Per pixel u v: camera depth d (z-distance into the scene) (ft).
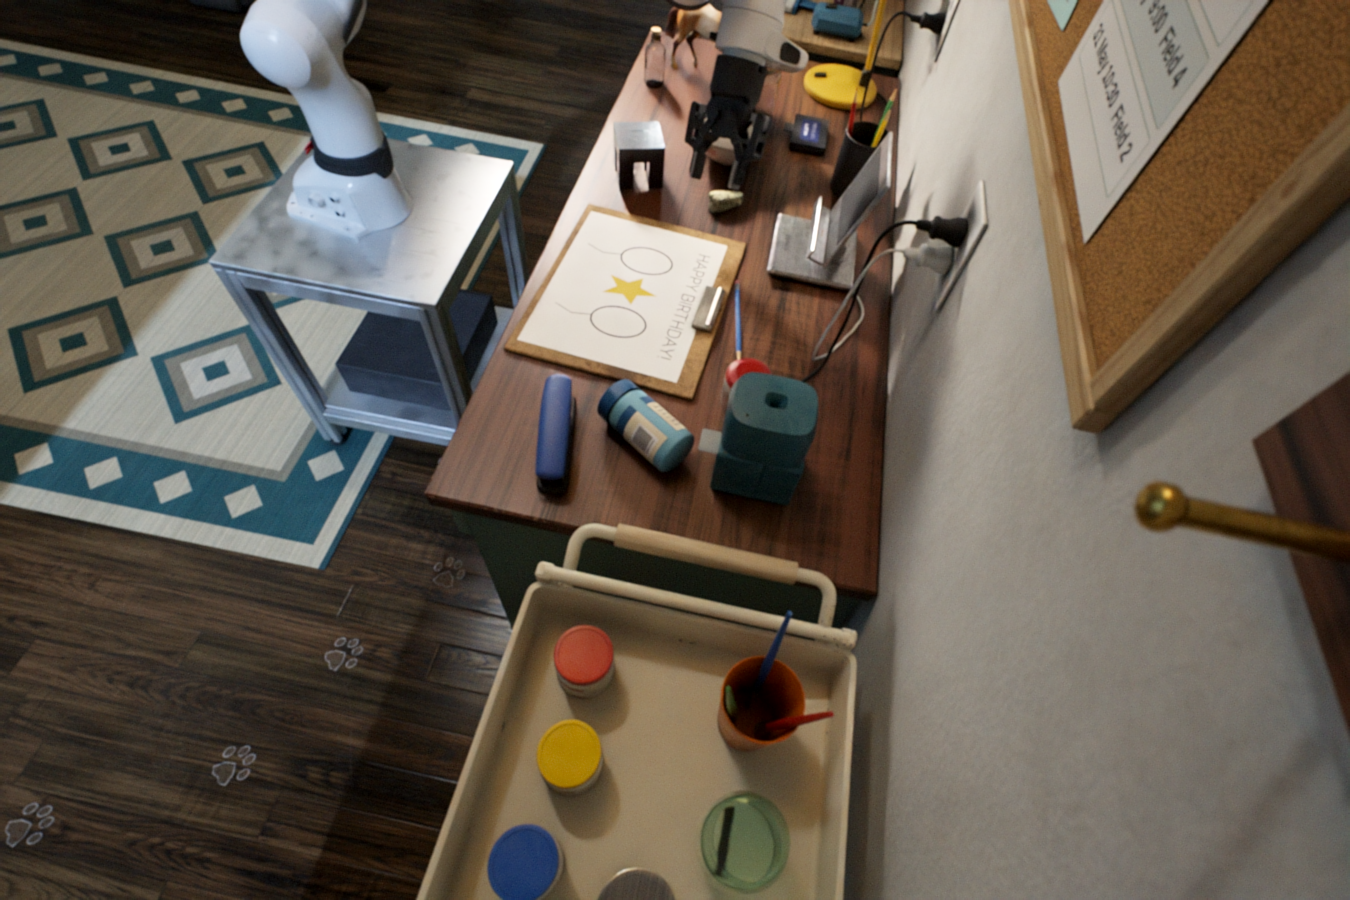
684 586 2.954
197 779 4.123
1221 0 1.164
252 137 7.499
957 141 2.867
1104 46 1.574
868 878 2.036
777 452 2.403
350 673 4.541
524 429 2.805
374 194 3.989
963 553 1.859
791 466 2.479
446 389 4.533
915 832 1.774
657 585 3.005
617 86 8.797
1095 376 1.271
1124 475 1.219
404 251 4.062
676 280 3.348
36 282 6.091
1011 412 1.750
